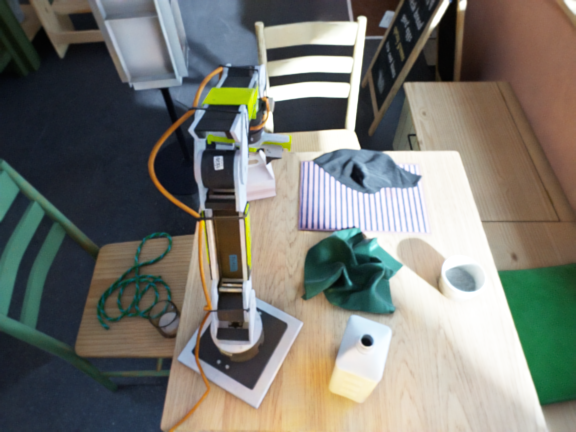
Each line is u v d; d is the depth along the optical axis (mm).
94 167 2108
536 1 1544
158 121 2306
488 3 1933
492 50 1893
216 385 767
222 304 679
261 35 1310
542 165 1452
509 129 1564
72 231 1189
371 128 2168
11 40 2433
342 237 948
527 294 1081
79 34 2574
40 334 1003
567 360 981
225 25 2887
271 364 774
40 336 1000
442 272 833
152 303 1176
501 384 757
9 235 1870
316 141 1550
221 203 573
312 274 894
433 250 928
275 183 1057
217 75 2545
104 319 1151
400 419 726
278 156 896
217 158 549
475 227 962
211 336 794
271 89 1466
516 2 1685
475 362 781
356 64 1399
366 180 1021
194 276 904
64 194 2006
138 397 1446
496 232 1291
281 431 720
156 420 1401
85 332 1131
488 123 1586
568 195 1361
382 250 930
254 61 2624
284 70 1424
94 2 1301
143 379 1482
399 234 956
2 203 965
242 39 2777
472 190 1393
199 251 611
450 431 713
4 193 970
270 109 882
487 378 763
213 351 777
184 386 768
